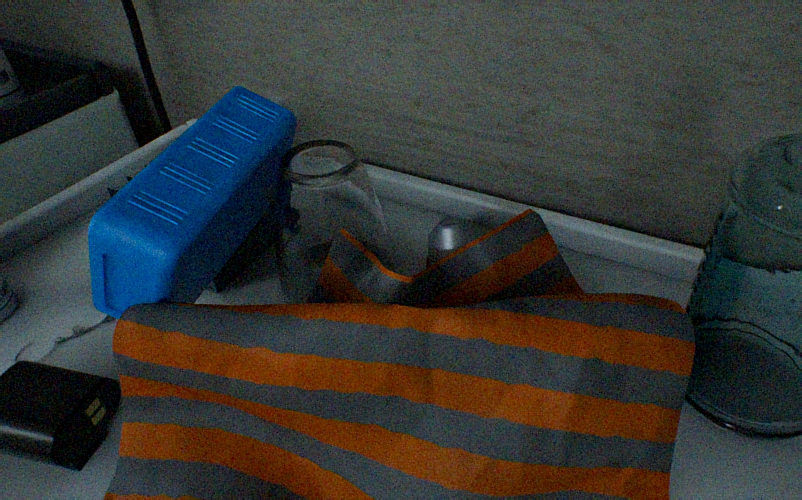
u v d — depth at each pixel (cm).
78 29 67.4
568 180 46.4
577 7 38.7
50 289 42.1
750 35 34.8
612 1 37.4
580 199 46.8
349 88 52.3
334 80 52.6
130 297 29.5
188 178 29.6
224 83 60.3
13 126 52.6
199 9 56.1
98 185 49.9
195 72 61.6
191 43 59.3
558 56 41.2
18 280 43.1
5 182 52.9
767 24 34.1
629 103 40.6
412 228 45.7
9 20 73.3
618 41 38.6
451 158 50.9
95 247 27.1
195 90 63.2
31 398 30.5
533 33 41.1
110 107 59.6
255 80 57.7
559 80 42.1
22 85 61.2
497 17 41.8
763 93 36.1
